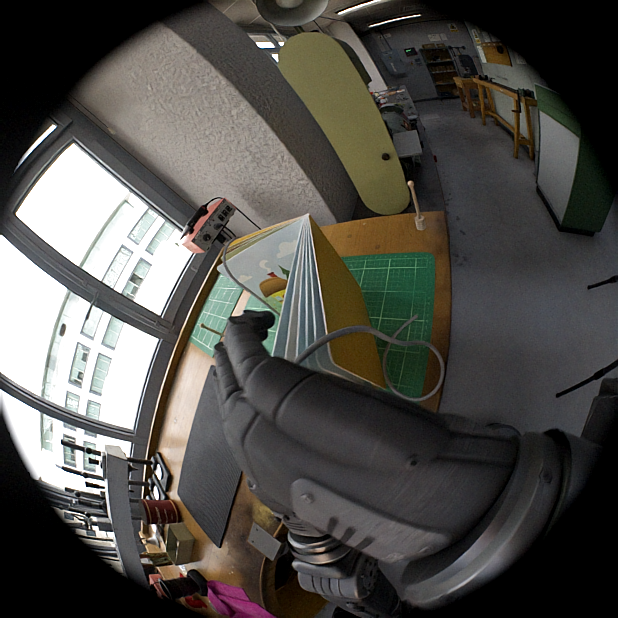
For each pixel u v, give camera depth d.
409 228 0.369
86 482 0.179
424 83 2.517
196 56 0.151
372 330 0.156
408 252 0.347
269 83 0.319
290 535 0.105
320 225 0.663
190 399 0.501
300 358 0.138
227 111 0.316
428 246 0.329
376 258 0.378
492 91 0.958
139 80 0.159
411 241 0.354
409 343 0.222
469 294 1.079
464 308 1.067
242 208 0.776
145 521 0.226
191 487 0.341
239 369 0.056
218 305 0.628
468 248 1.196
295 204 0.601
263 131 0.371
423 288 0.300
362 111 0.274
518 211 1.007
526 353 0.720
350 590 0.053
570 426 0.338
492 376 0.807
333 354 0.139
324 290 0.174
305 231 0.220
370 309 0.337
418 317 0.285
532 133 0.706
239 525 0.243
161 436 0.515
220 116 0.330
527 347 0.728
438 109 2.449
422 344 0.239
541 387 0.582
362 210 0.642
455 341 1.023
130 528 0.129
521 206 0.996
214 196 0.733
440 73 2.009
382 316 0.319
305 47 0.156
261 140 0.398
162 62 0.135
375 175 0.417
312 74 0.215
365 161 0.390
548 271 0.748
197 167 0.584
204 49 0.146
